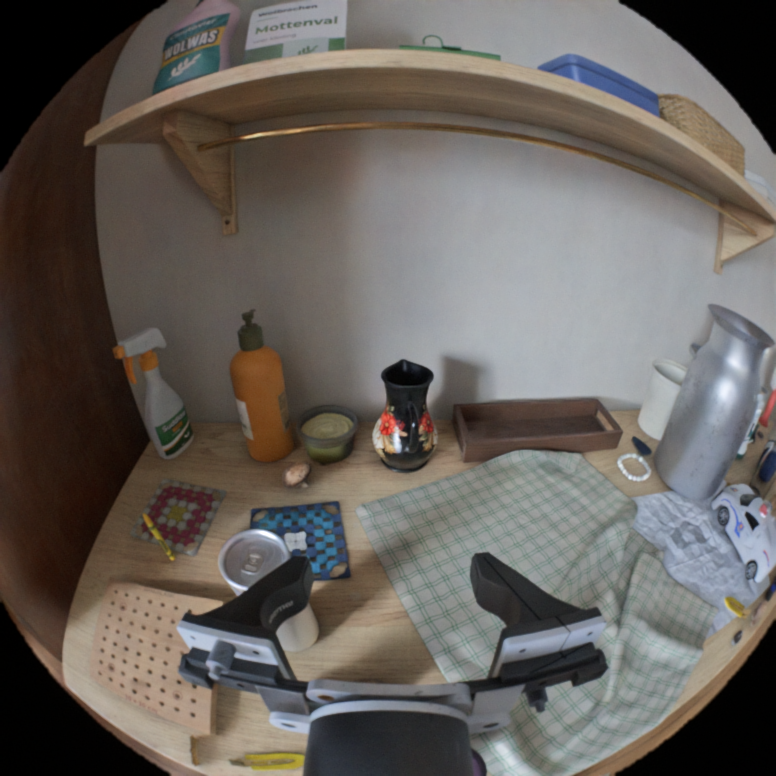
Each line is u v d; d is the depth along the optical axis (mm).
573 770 134
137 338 458
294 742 206
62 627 253
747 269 531
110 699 162
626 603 314
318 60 222
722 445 386
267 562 251
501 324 604
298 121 420
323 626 338
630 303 587
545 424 648
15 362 285
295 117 416
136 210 454
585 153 341
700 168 307
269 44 264
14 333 278
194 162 327
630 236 520
